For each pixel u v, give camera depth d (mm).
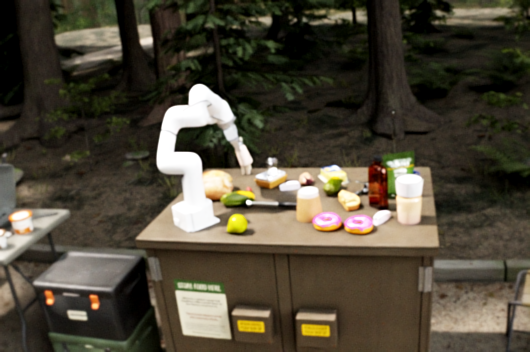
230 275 2027
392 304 1915
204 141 4819
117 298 2388
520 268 3115
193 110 2070
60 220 2845
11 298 3480
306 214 2023
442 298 3089
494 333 2713
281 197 2298
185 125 2106
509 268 3132
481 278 3194
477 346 2632
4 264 2401
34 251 3958
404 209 1913
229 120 2324
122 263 2599
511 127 4873
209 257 2020
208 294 2083
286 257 1943
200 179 2049
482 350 2596
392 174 2131
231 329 2120
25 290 3578
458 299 3062
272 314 2039
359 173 2494
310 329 1952
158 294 2141
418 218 1933
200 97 2078
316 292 1968
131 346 2494
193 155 2023
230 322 2108
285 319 2041
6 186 2841
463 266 3209
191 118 2071
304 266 1940
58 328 2530
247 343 2128
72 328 2505
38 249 3951
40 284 2443
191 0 4718
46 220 2804
